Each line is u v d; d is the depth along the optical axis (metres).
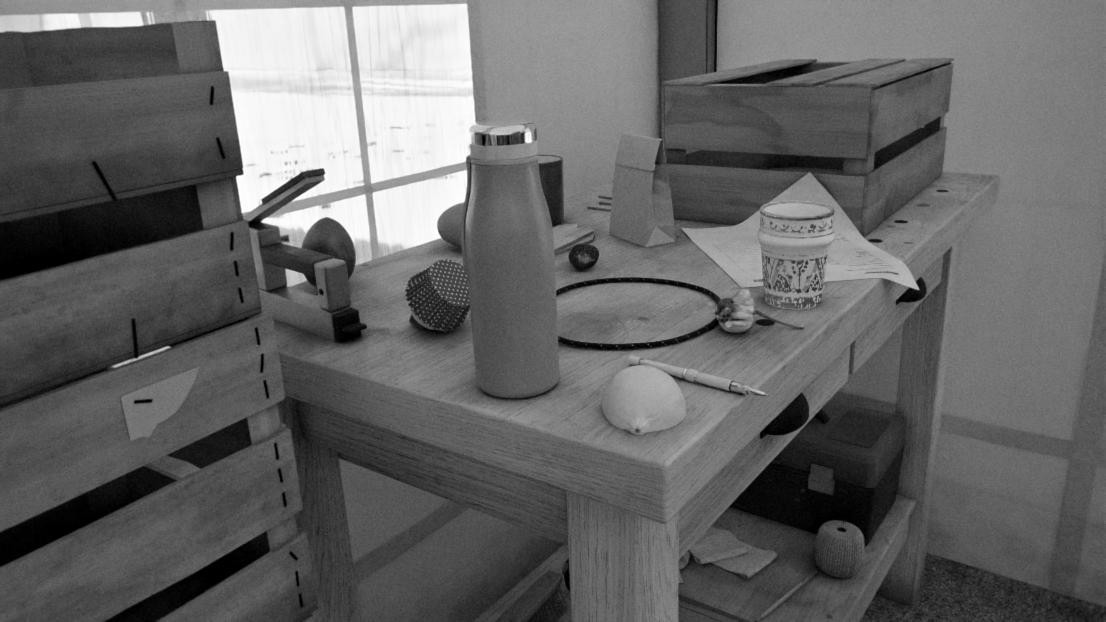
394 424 0.764
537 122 1.592
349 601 1.066
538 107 1.587
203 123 0.581
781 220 0.858
